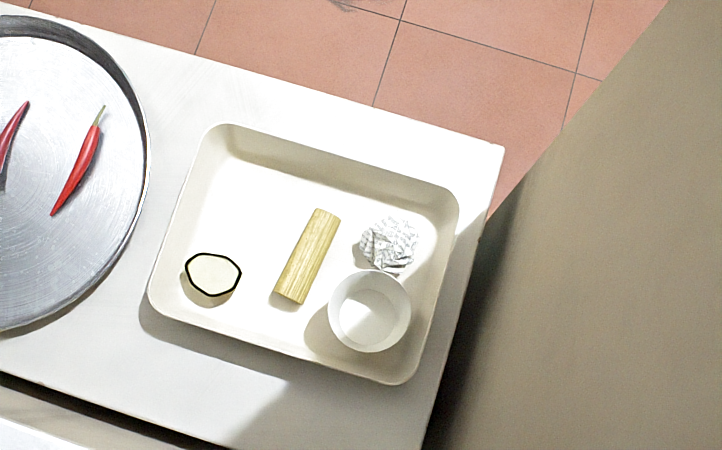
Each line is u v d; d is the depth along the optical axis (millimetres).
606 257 315
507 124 1202
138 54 615
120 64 613
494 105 1208
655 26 342
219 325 549
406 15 1235
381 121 609
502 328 508
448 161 604
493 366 498
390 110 1202
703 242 219
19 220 583
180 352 569
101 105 603
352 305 573
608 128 378
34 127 598
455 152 605
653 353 232
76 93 605
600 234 335
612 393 257
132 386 563
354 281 547
